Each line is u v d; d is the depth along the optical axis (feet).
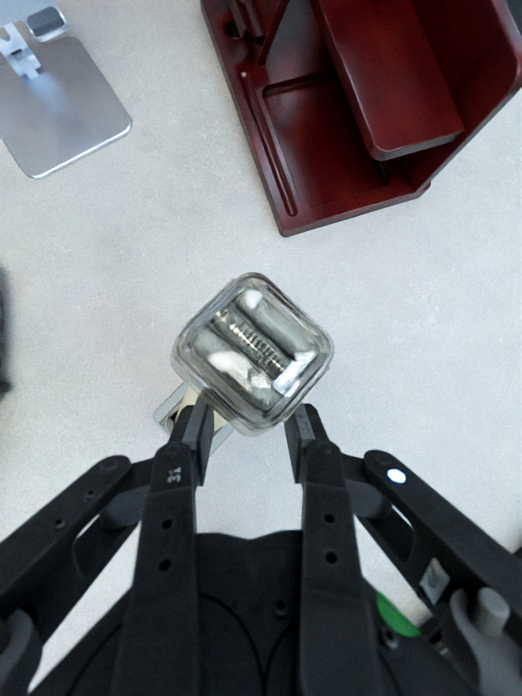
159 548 0.193
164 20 0.981
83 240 0.889
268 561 0.204
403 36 0.706
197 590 0.182
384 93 0.687
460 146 0.726
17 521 0.799
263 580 0.193
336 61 0.710
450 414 0.908
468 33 0.620
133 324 0.873
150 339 0.872
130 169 0.921
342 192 0.925
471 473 0.894
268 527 0.840
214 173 0.938
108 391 0.849
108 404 0.845
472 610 0.190
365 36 0.700
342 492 0.240
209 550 0.211
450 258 0.961
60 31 0.708
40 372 0.842
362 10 0.706
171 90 0.957
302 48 0.940
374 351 0.913
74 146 0.901
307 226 0.895
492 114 0.637
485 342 0.940
